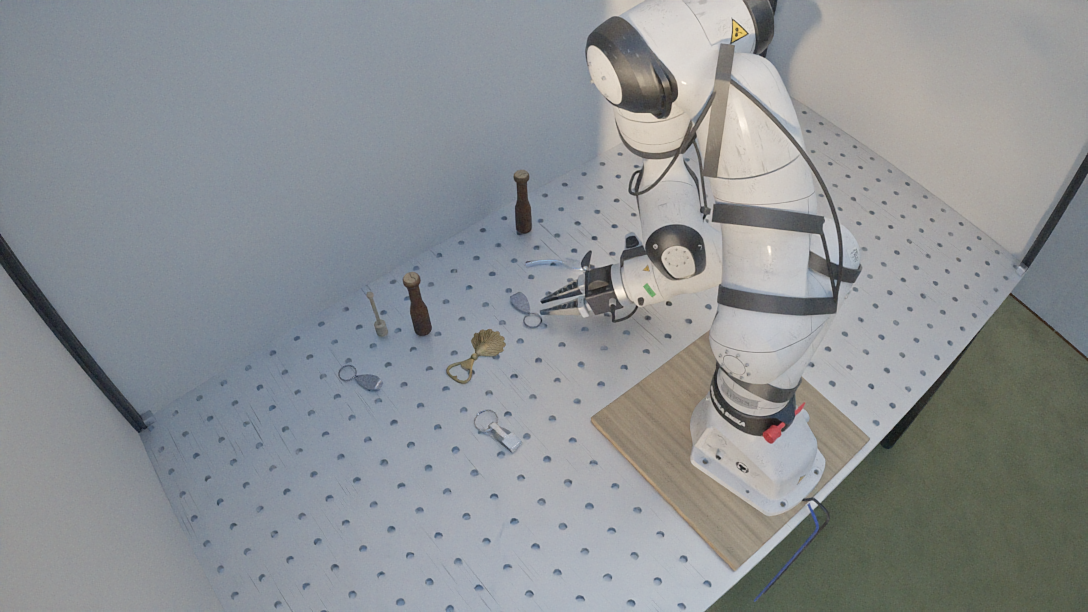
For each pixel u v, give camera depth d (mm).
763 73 679
